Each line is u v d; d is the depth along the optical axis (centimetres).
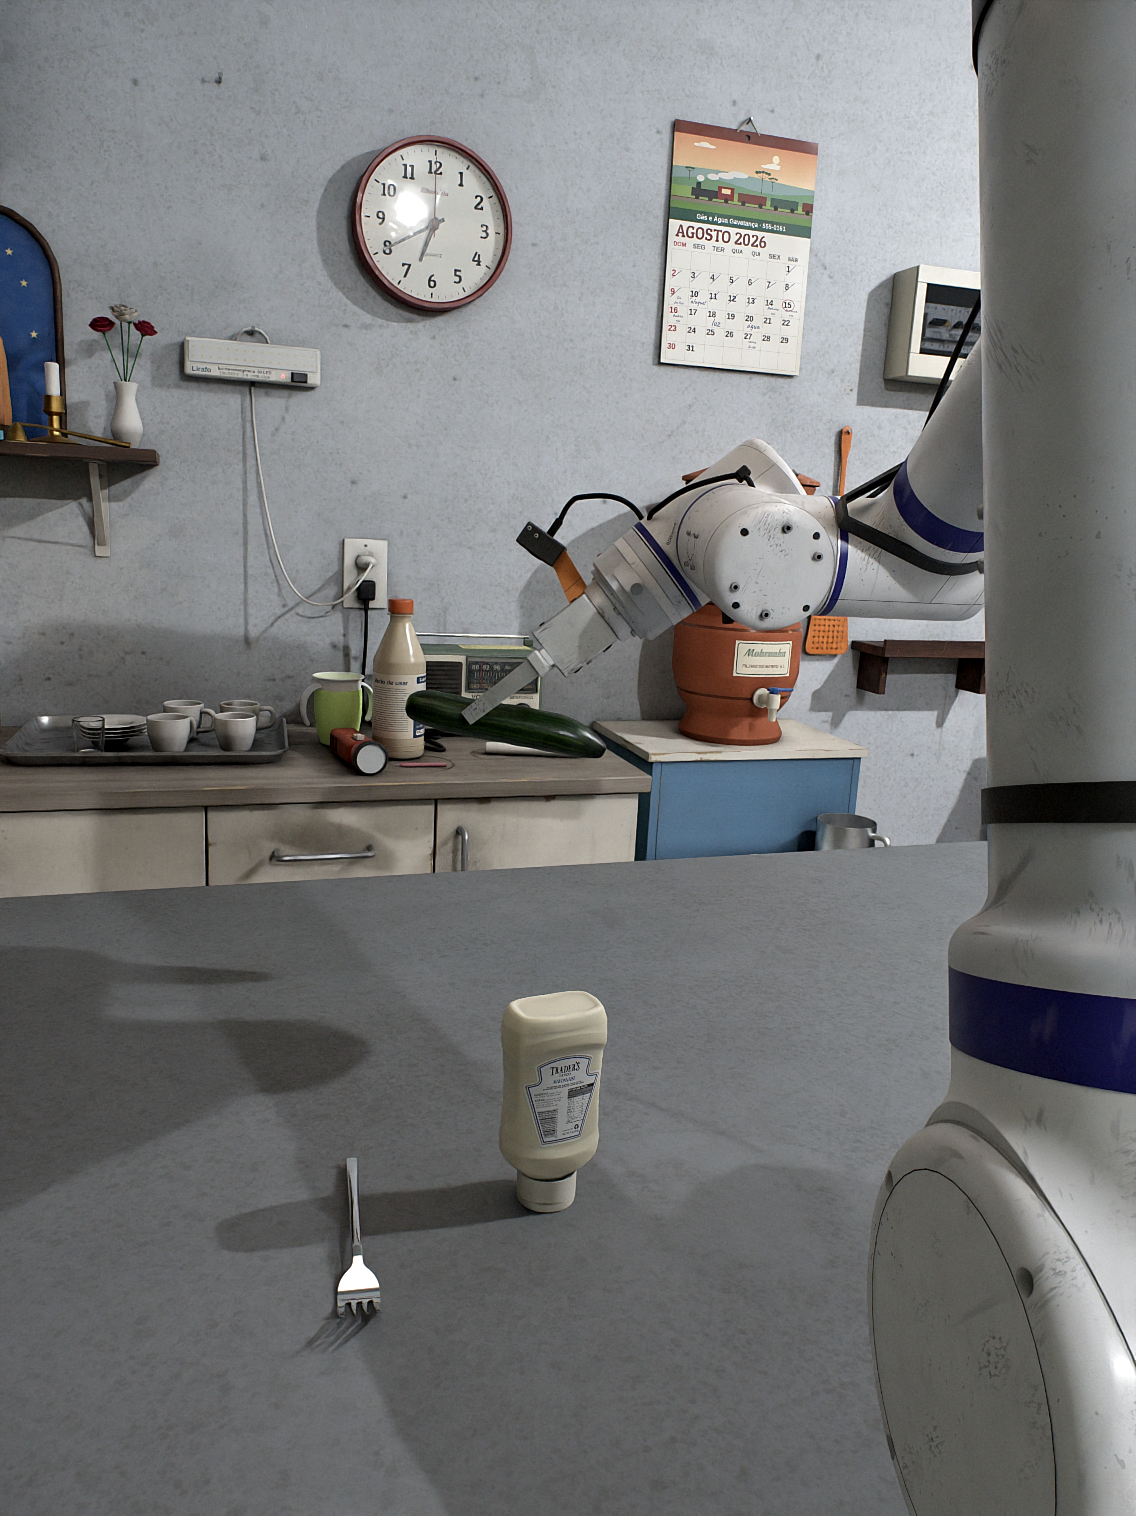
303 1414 58.8
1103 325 35.4
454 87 180.7
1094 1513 28.8
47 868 144.6
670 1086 94.7
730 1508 54.6
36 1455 55.5
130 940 119.4
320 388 184.3
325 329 182.6
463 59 180.3
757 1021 107.9
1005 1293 32.8
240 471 183.3
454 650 185.1
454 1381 61.6
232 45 169.9
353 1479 55.1
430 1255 71.8
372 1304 67.2
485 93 182.4
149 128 168.9
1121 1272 31.1
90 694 183.6
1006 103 39.4
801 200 201.8
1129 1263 31.3
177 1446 56.5
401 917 130.1
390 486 191.1
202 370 175.2
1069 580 35.8
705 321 200.9
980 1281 34.3
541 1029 73.3
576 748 107.5
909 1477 38.8
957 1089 38.2
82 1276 68.2
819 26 196.8
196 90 169.7
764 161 198.2
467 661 185.0
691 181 194.9
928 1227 37.9
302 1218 74.8
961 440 77.6
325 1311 66.4
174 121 169.7
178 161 171.0
